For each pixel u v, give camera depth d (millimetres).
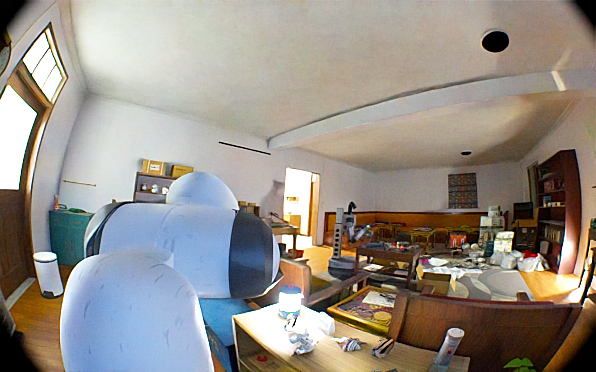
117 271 66
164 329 61
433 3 730
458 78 1498
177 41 1237
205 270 135
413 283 2167
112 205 146
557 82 688
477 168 4750
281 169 4310
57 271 750
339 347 475
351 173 6287
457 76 1471
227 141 3464
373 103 2392
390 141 3831
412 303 528
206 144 3178
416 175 6302
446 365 246
